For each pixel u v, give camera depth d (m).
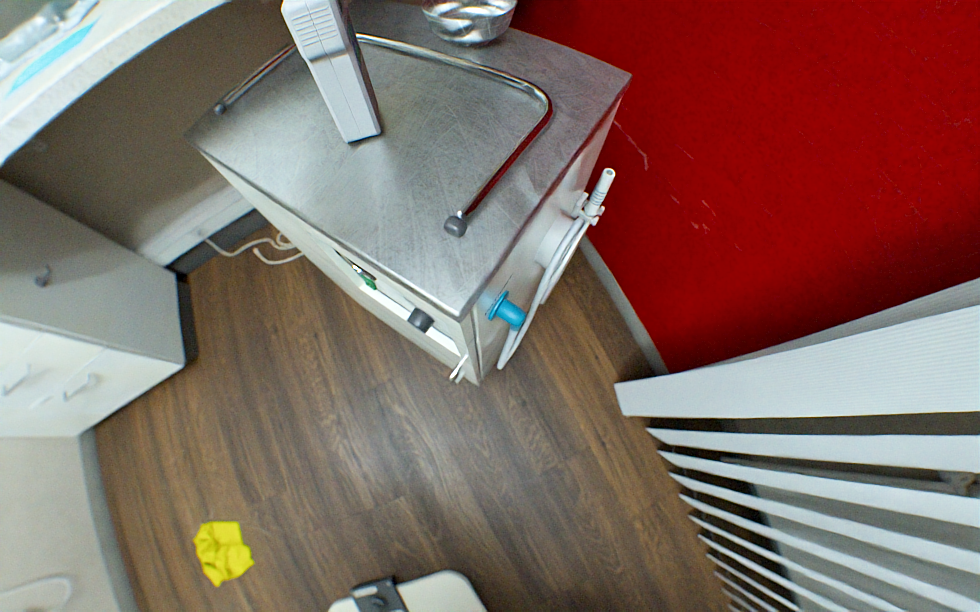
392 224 0.251
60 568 0.554
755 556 0.802
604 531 0.867
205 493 0.886
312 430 0.961
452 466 0.934
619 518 0.876
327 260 0.466
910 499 0.209
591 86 0.300
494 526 0.881
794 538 0.419
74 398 0.665
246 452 0.935
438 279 0.238
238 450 0.936
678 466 0.914
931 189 0.186
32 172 0.449
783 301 0.457
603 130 0.357
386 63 0.316
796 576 0.619
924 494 0.191
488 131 0.278
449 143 0.275
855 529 0.290
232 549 0.814
